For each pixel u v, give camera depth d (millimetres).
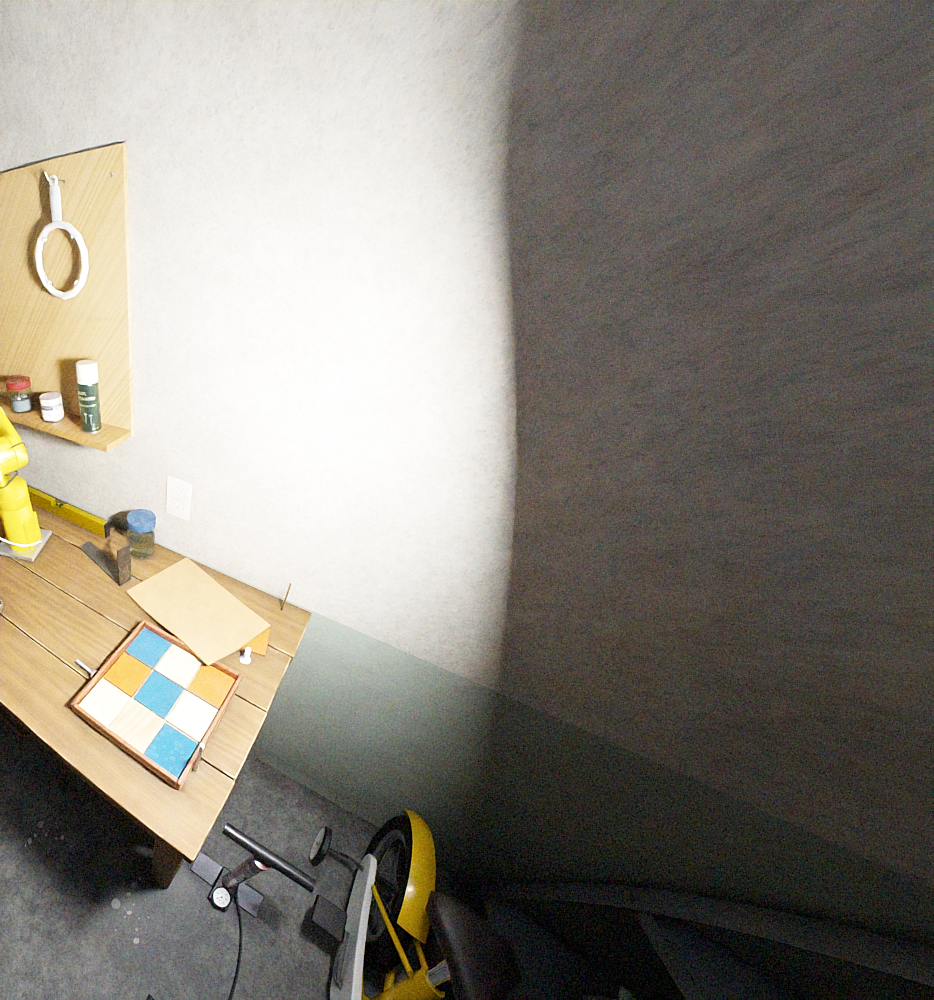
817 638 416
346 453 670
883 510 360
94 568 1045
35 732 694
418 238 452
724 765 520
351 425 641
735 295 335
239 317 667
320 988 869
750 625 433
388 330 534
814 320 328
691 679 486
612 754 595
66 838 1212
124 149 613
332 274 542
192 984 889
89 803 1307
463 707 749
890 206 303
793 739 471
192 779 617
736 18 297
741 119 306
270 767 1376
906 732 430
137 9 491
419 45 364
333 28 393
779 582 406
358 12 377
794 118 301
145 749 652
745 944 648
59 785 1359
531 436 475
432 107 379
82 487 1219
